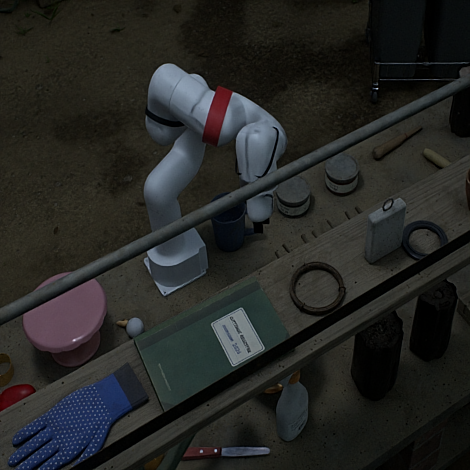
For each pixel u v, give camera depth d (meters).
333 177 1.920
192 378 1.122
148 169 3.276
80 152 3.371
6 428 1.097
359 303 1.149
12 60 3.858
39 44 3.945
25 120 3.534
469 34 3.242
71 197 3.184
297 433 1.508
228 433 1.529
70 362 1.647
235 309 1.202
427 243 1.294
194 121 1.359
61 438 1.070
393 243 1.268
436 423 1.561
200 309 1.205
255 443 1.512
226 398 1.114
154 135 1.461
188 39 3.917
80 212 3.125
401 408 1.549
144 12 4.104
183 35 3.943
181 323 1.188
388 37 3.274
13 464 1.055
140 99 3.605
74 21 4.075
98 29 4.015
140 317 1.729
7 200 3.192
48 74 3.766
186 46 3.876
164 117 1.430
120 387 1.119
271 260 1.824
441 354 1.606
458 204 1.351
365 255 1.270
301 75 3.672
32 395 1.132
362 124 3.414
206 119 1.343
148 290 1.780
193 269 1.771
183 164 1.646
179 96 1.362
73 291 1.630
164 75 1.373
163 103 1.385
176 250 1.731
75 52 3.881
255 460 1.488
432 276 1.246
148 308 1.745
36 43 3.951
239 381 1.132
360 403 1.560
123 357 1.169
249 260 1.827
